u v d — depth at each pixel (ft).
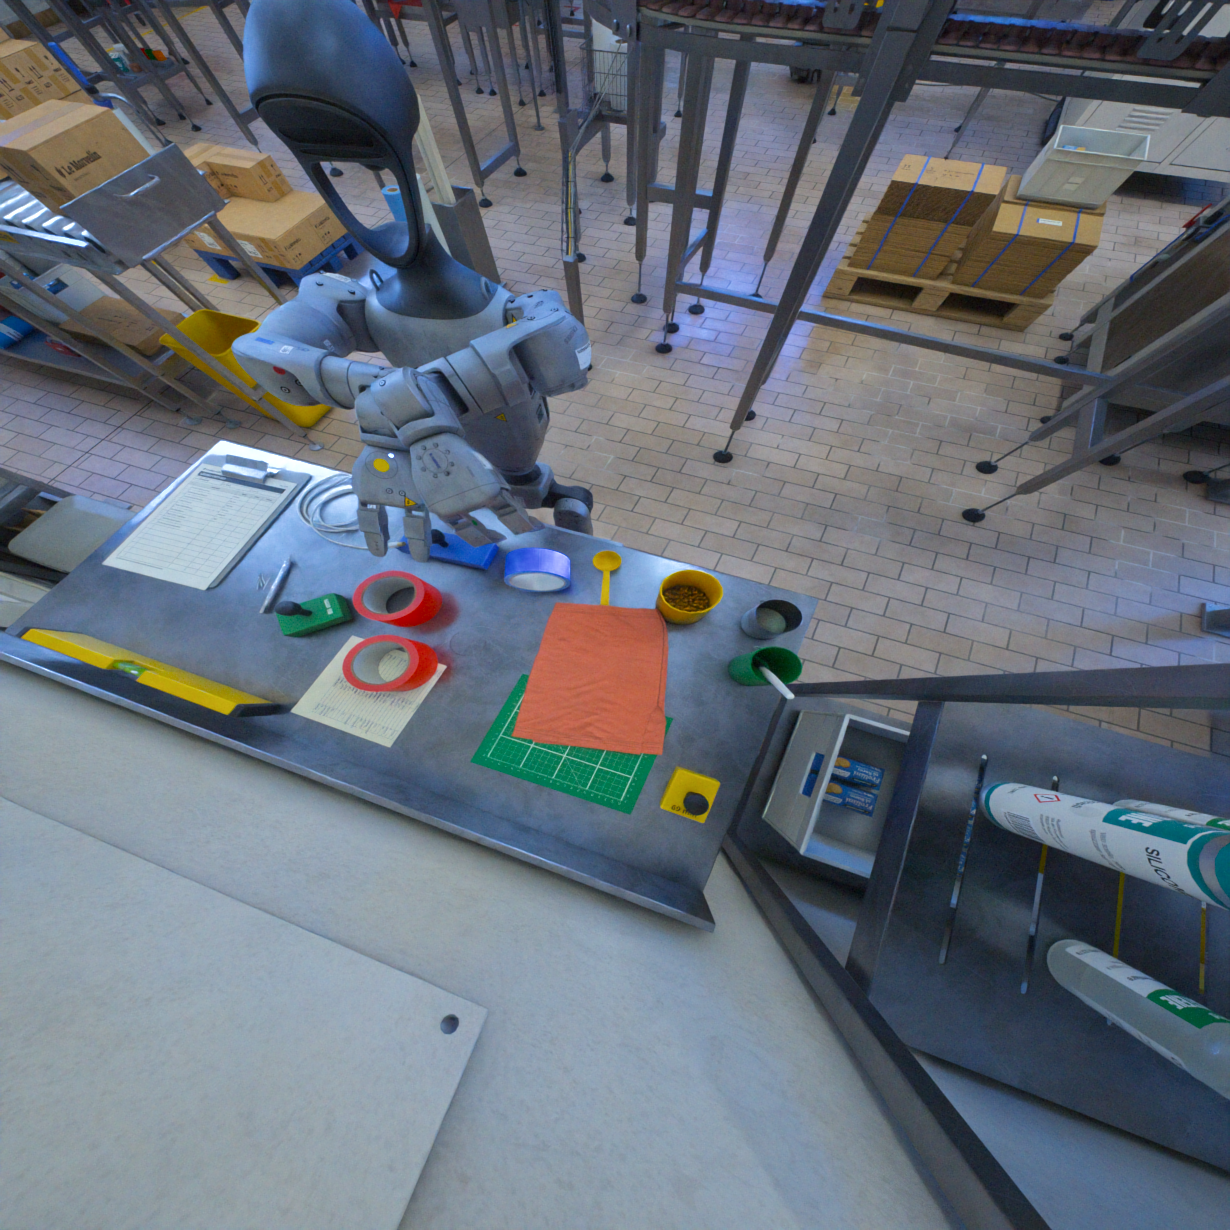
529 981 0.855
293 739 1.593
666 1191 0.562
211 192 3.489
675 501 5.407
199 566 1.871
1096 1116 0.940
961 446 5.664
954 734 1.248
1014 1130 0.865
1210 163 7.021
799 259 3.034
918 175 5.360
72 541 3.317
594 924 1.128
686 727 1.577
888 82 2.135
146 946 0.643
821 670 4.556
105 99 5.943
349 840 1.161
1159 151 7.061
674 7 2.356
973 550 5.073
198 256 7.538
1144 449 5.597
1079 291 6.803
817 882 2.103
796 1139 0.694
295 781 1.413
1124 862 0.841
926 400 5.982
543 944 0.982
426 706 1.628
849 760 2.184
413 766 1.546
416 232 1.127
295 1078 0.531
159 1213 0.390
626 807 1.473
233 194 6.571
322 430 5.953
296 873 0.958
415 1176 0.473
